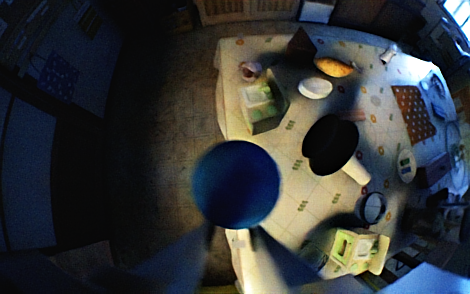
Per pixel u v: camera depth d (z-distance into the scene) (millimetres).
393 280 273
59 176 666
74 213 731
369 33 1349
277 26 1351
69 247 581
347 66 378
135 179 1090
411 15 828
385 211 264
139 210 1040
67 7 491
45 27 369
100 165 1095
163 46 1354
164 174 1091
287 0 1098
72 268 892
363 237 248
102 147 1143
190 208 1037
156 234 1001
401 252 355
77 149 864
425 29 975
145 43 1388
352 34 1333
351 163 308
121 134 1173
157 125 1172
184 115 1178
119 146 1152
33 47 334
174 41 1359
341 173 370
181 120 1171
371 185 357
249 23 1370
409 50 1314
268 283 50
